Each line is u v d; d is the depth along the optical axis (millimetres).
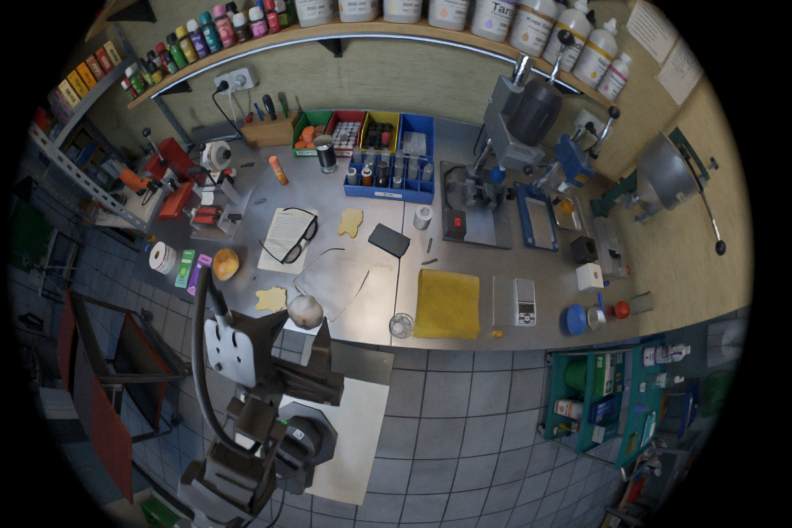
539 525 568
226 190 493
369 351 1208
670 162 152
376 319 465
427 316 454
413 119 626
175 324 1216
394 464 956
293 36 268
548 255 521
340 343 1223
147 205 586
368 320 464
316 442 418
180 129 627
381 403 512
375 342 448
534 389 1094
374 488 885
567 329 444
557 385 977
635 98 244
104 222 575
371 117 638
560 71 237
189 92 476
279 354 1197
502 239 518
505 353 1198
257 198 580
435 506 811
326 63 474
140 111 462
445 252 521
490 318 464
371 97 588
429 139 662
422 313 456
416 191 580
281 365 198
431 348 443
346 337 451
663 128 237
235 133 707
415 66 467
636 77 184
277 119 583
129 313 943
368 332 455
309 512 775
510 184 608
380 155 576
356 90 566
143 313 1109
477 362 1186
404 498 850
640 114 275
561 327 447
